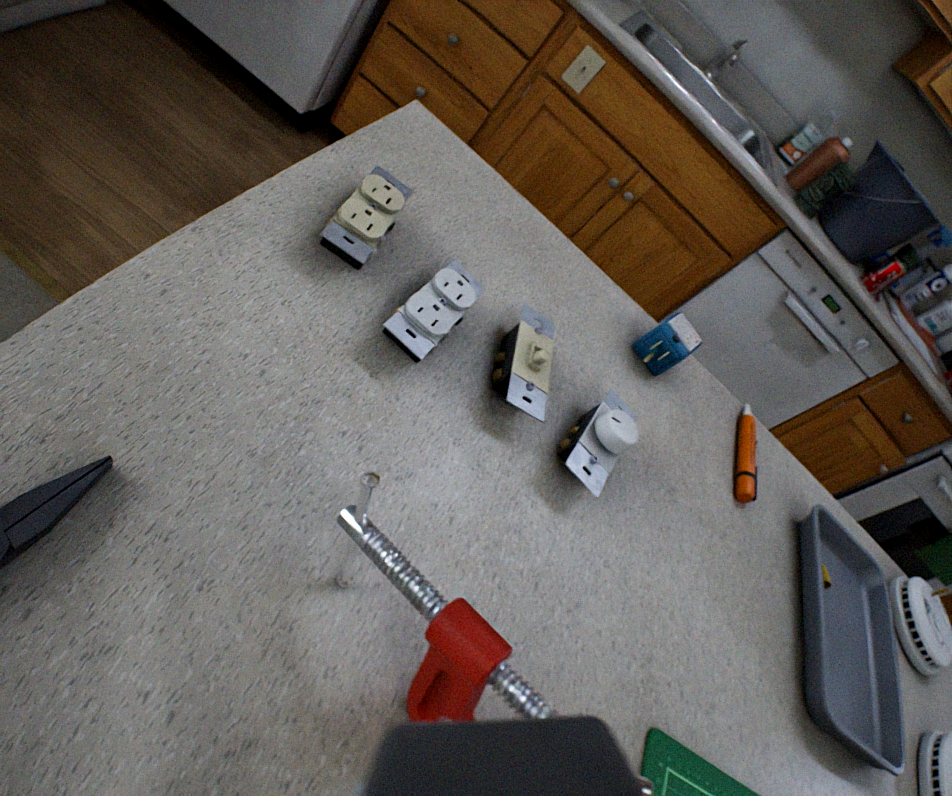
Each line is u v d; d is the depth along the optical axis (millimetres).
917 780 493
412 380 369
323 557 277
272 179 387
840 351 1708
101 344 263
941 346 2060
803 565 538
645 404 522
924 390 1674
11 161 1208
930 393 1638
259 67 1670
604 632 357
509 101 1614
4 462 214
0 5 1271
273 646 243
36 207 1197
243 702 224
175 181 1472
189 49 1766
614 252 1771
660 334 531
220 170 1585
